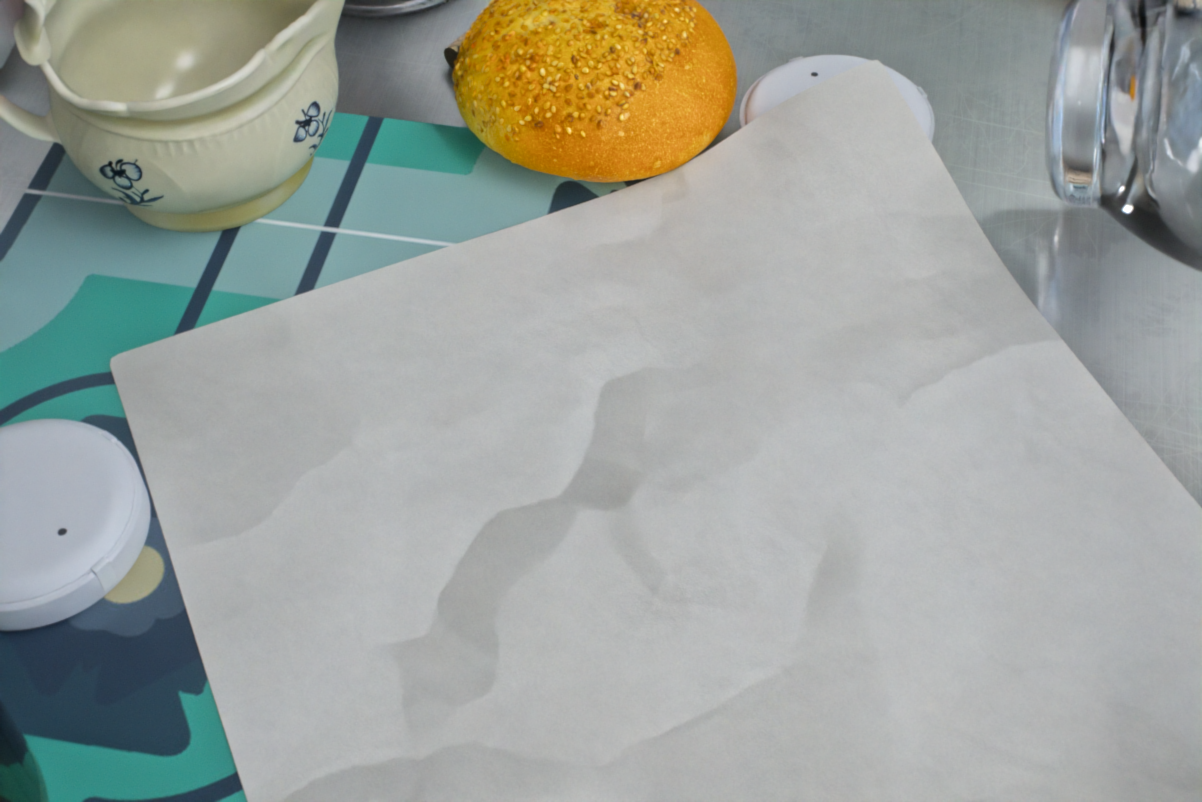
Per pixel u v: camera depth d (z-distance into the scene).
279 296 0.421
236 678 0.353
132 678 0.354
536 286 0.420
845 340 0.407
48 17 0.413
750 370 0.402
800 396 0.396
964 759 0.338
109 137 0.400
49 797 0.337
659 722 0.344
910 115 0.434
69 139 0.408
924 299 0.415
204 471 0.387
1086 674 0.349
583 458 0.386
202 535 0.375
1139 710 0.344
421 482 0.383
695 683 0.349
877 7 0.488
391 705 0.348
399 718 0.346
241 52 0.453
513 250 0.428
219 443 0.392
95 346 0.412
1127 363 0.402
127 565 0.368
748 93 0.452
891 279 0.418
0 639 0.361
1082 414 0.392
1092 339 0.407
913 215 0.426
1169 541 0.370
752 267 0.422
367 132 0.458
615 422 0.393
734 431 0.390
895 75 0.451
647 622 0.359
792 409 0.394
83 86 0.437
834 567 0.366
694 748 0.340
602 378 0.401
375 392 0.400
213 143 0.402
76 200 0.444
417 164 0.450
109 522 0.364
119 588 0.368
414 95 0.469
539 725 0.344
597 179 0.432
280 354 0.408
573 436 0.390
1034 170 0.444
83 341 0.413
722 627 0.357
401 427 0.393
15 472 0.372
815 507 0.376
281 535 0.375
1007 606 0.360
